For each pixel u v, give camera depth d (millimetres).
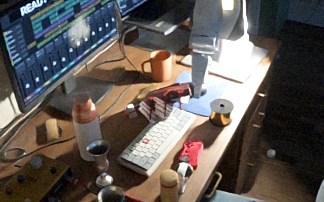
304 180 2003
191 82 1390
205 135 1223
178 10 1650
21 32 1052
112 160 1152
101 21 1387
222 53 1511
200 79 1040
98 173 1112
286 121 2389
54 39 1186
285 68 2871
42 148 1202
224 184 1734
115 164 1138
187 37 1730
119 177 1097
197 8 1104
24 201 968
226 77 1465
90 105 1057
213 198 1363
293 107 2497
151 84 1435
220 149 1171
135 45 1688
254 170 2079
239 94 1388
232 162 1629
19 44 1058
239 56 1518
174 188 954
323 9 3313
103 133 1249
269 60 1565
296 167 2080
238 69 1495
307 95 2595
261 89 1617
